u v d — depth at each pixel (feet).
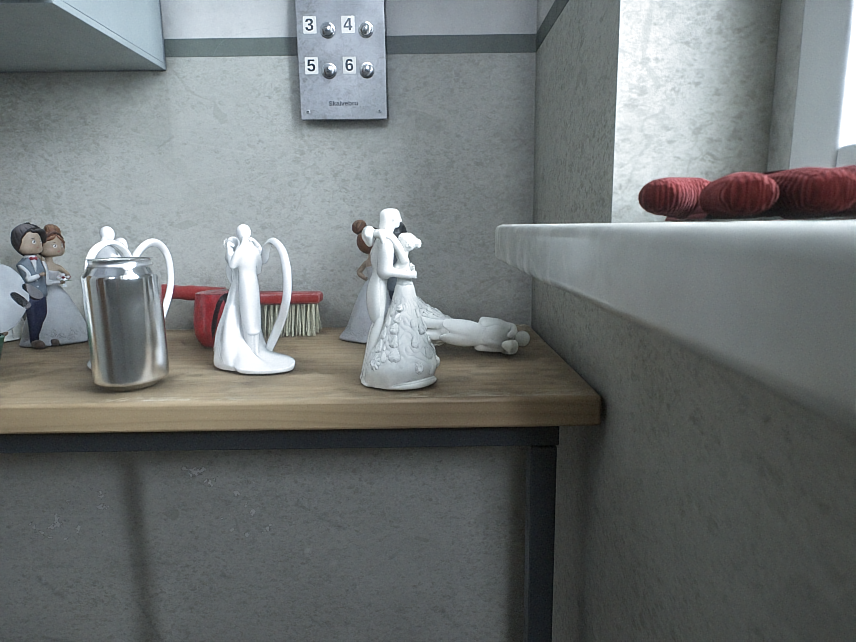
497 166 2.619
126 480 2.879
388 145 2.601
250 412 1.587
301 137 2.594
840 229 0.259
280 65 2.540
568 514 2.057
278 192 2.636
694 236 0.390
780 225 0.311
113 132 2.588
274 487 2.889
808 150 1.328
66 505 2.902
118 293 1.612
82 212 2.649
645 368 1.306
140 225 2.660
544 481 1.722
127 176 2.621
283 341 2.407
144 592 2.988
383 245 1.646
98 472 2.871
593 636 1.760
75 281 2.704
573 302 1.944
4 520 2.915
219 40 2.520
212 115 2.576
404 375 1.638
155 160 2.609
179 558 2.955
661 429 1.221
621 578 1.492
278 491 2.892
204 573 2.970
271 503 2.904
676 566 1.156
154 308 1.695
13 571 2.965
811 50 1.313
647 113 1.484
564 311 2.074
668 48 1.457
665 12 1.442
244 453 2.856
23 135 2.588
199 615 3.012
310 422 1.593
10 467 2.865
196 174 2.621
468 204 2.648
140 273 1.648
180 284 2.708
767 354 0.303
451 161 2.615
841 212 0.735
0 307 1.932
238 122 2.582
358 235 2.376
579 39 1.822
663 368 1.206
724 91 1.475
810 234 0.275
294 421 1.592
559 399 1.585
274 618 3.017
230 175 2.622
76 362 2.078
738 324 0.331
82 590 2.985
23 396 1.661
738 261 0.330
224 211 2.650
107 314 1.614
